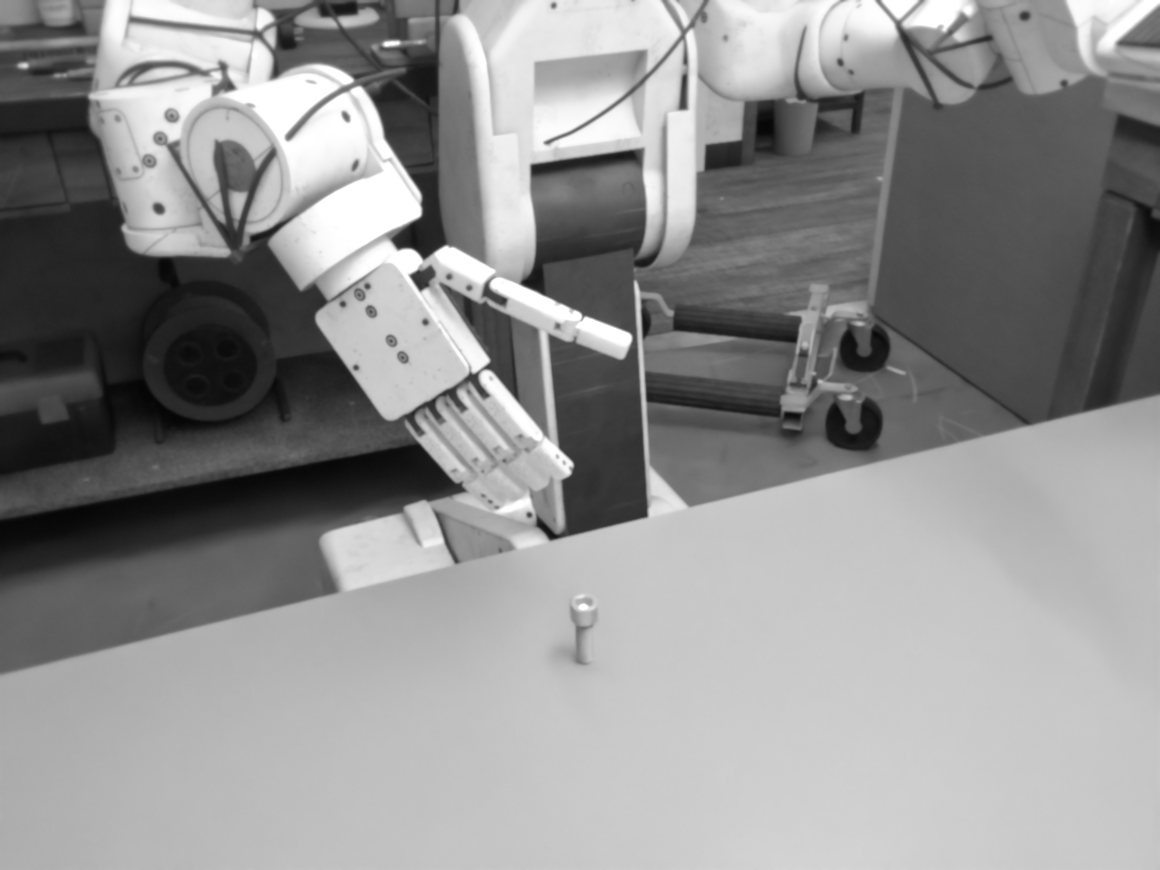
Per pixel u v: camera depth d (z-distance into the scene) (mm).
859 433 2402
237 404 2130
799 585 763
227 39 883
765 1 1066
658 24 962
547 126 996
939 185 2641
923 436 2462
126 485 1997
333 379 2343
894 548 798
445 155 1051
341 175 654
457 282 627
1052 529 815
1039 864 566
